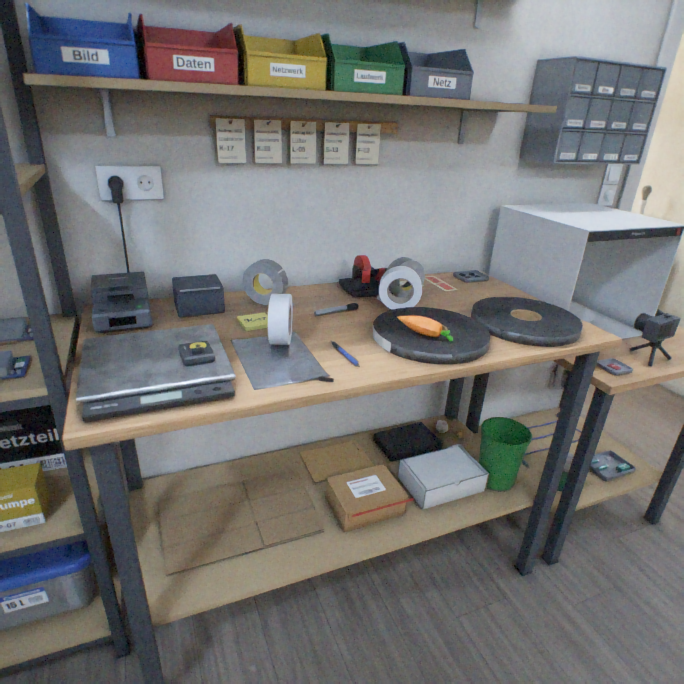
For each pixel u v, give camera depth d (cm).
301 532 139.0
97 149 118.9
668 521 190.7
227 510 145.3
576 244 140.4
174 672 131.9
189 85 99.3
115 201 121.9
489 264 182.0
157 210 130.0
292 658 136.9
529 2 145.3
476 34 143.2
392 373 103.8
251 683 130.3
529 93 158.3
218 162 128.8
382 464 156.4
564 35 154.3
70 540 112.9
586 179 182.9
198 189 131.8
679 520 191.4
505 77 152.6
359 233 155.9
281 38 124.1
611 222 148.5
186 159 127.5
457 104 123.7
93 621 131.4
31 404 96.4
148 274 136.1
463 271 169.4
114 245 129.5
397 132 146.6
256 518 143.0
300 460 168.6
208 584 123.3
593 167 181.8
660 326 140.9
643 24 163.9
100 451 85.8
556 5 149.0
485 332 119.3
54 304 129.9
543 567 168.7
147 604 107.6
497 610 153.1
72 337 118.3
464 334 117.8
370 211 154.2
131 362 96.8
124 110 117.6
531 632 146.9
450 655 139.6
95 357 98.0
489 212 172.1
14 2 101.8
